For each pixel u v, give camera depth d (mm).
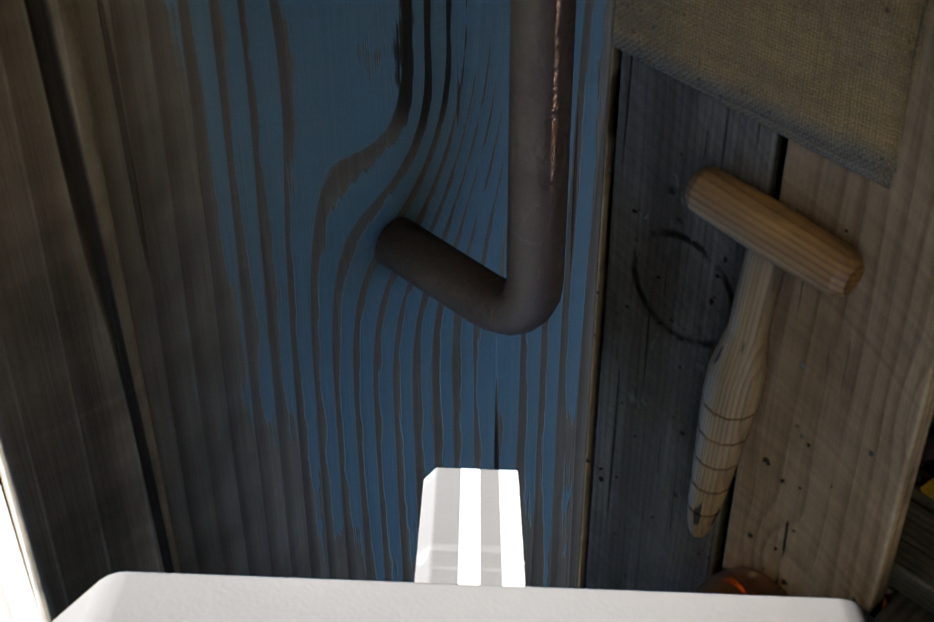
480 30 283
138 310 251
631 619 182
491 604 183
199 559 295
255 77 247
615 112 967
